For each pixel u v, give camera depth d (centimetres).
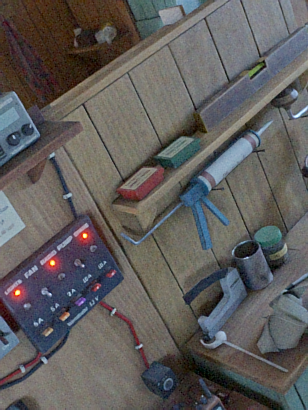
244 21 148.9
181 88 138.3
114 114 126.9
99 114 124.5
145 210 123.0
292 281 152.0
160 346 141.8
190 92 140.4
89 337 127.8
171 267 143.5
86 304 122.5
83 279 121.2
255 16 151.3
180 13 152.7
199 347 145.8
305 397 133.6
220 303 149.8
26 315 113.7
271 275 155.5
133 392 138.1
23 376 118.0
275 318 133.3
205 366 149.0
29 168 100.2
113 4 449.5
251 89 146.5
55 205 118.2
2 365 115.1
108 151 127.5
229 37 146.3
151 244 138.4
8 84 467.2
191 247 147.0
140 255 136.7
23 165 99.4
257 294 153.4
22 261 115.0
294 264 157.3
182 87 138.5
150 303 138.0
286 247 158.2
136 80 129.7
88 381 129.2
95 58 512.7
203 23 140.2
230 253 156.7
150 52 130.6
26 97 478.5
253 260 149.9
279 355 133.0
